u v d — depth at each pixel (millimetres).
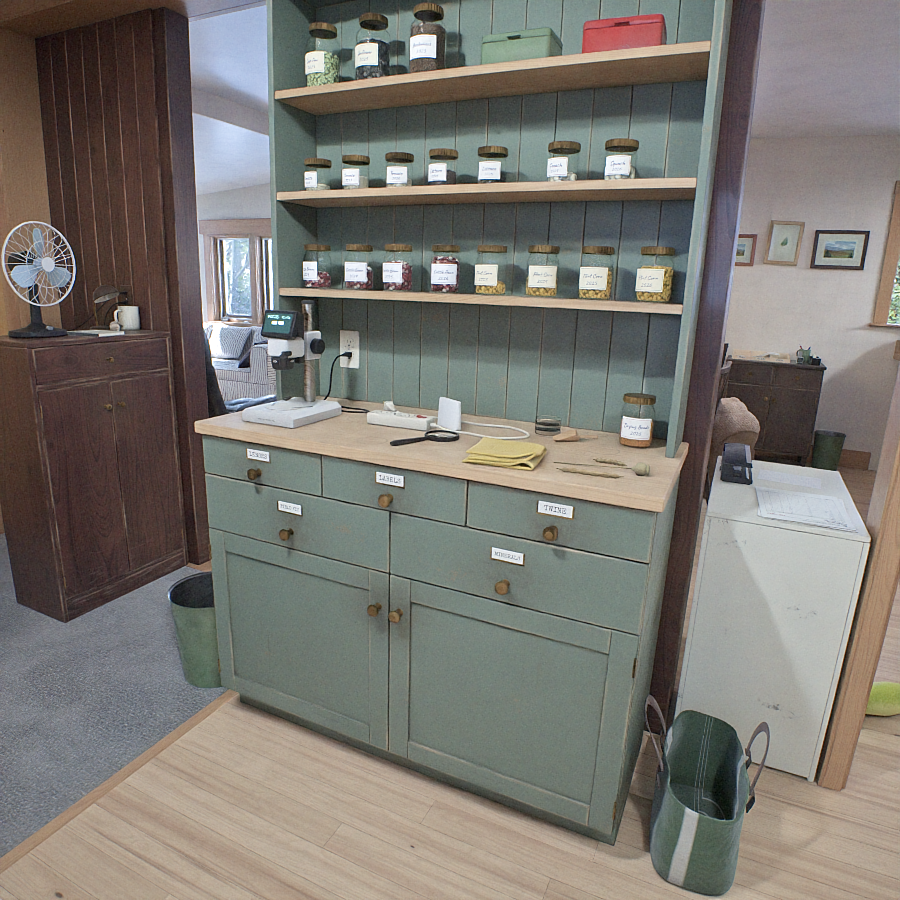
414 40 1499
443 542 1378
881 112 3776
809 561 1536
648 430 1469
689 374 1502
